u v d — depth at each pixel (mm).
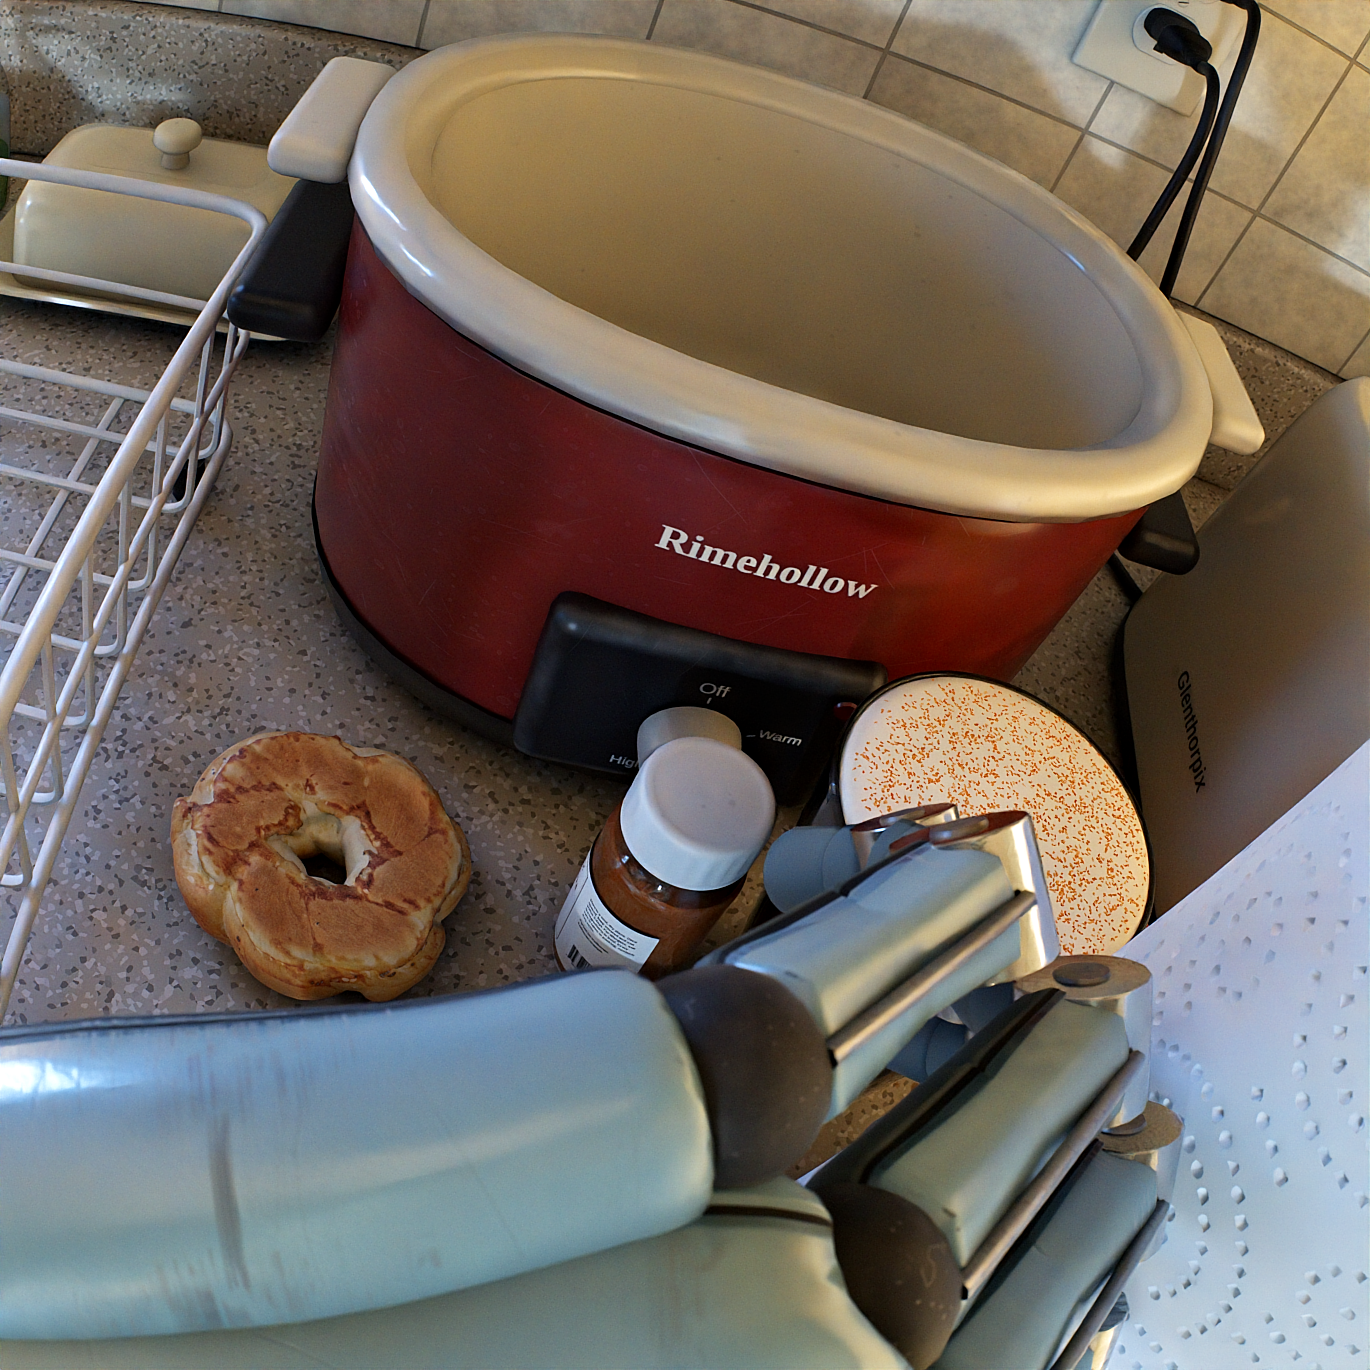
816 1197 83
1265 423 660
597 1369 68
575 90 394
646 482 310
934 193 435
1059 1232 120
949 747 289
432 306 294
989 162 433
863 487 301
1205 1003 163
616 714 370
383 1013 77
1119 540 371
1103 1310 113
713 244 465
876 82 537
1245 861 180
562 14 516
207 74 524
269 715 406
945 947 104
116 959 336
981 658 383
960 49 518
